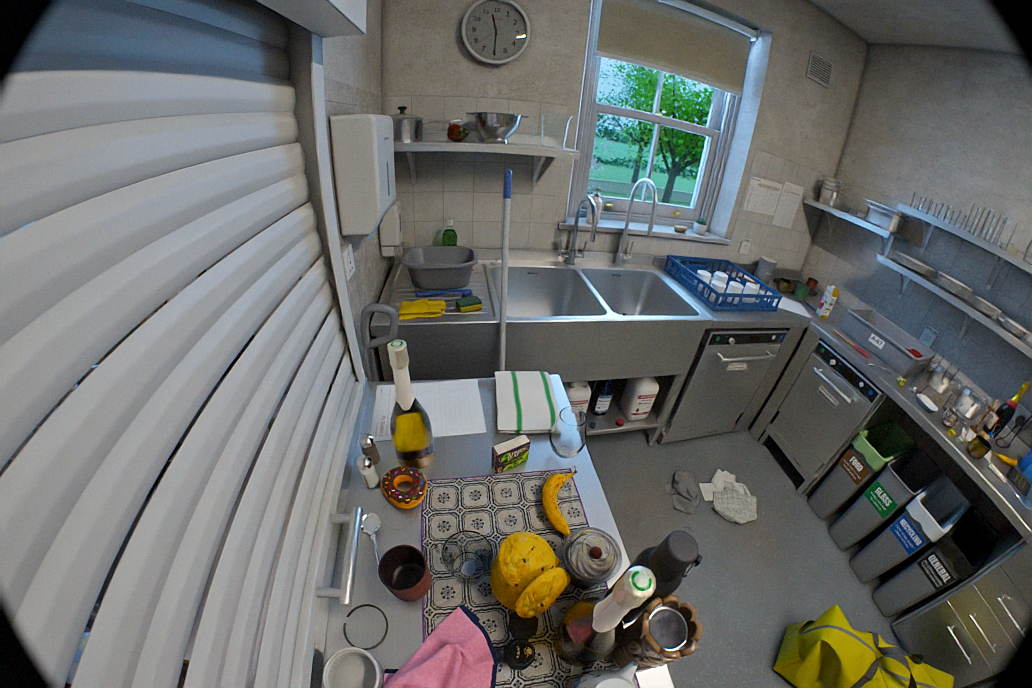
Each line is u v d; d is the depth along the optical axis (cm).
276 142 47.6
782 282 192.6
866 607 108.0
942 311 122.4
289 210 54.4
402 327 125.5
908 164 129.5
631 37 135.6
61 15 8.2
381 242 145.0
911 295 141.1
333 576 52.6
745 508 161.1
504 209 113.5
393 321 104.5
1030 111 54.0
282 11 30.9
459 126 123.4
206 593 39.8
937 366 119.8
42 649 6.8
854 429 135.9
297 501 47.7
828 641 79.5
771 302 163.9
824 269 204.1
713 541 149.0
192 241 29.5
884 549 110.5
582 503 71.6
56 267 13.3
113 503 16.7
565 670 43.9
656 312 191.8
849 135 164.5
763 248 208.9
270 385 45.4
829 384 147.8
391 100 131.7
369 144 80.6
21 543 8.2
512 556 52.1
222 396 33.8
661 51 140.6
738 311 161.6
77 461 14.1
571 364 150.4
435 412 90.4
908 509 101.8
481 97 138.3
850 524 133.3
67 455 13.3
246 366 39.3
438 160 151.4
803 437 168.5
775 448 201.7
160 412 24.0
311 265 70.9
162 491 22.3
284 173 50.4
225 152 34.5
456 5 112.8
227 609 25.9
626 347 150.4
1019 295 79.1
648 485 177.7
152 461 22.0
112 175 17.9
